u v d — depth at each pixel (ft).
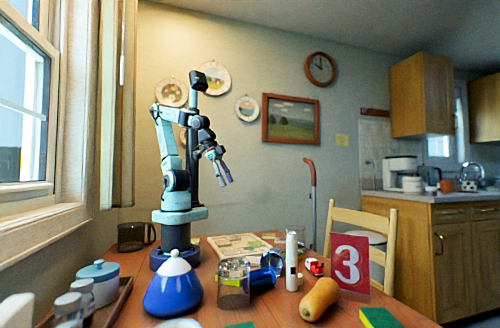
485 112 8.042
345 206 6.520
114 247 3.188
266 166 5.799
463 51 7.254
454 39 6.602
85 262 3.054
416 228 5.115
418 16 5.625
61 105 2.776
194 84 2.880
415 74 6.503
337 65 6.676
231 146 5.533
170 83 5.110
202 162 5.294
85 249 3.044
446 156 8.373
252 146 5.705
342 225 6.456
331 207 3.985
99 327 1.505
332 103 6.549
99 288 1.713
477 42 6.769
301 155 6.138
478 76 8.815
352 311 1.714
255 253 2.855
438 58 6.546
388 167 6.241
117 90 3.158
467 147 8.333
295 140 6.009
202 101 5.361
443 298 4.858
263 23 5.887
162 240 2.530
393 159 6.067
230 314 1.678
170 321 1.094
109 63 3.016
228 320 1.610
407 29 6.125
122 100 3.156
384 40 6.628
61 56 2.789
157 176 4.969
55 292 2.337
